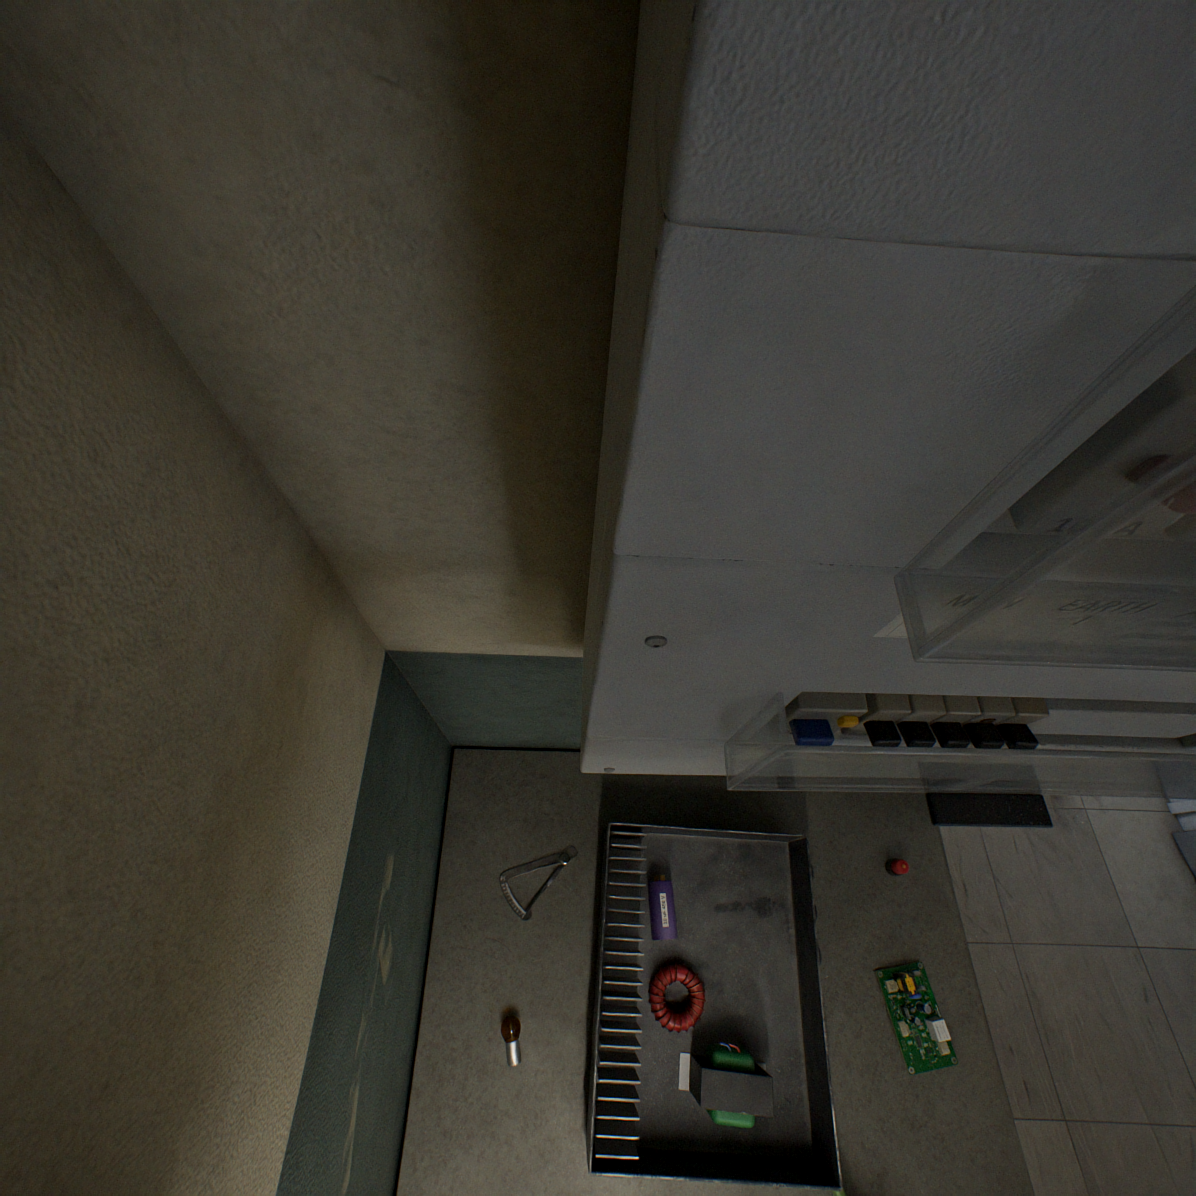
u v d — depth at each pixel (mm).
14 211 167
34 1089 187
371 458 292
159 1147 247
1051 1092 1381
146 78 158
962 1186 644
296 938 358
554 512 332
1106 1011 1465
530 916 726
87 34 151
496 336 229
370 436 278
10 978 176
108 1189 221
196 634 251
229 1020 290
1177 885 1617
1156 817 1700
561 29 148
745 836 761
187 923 254
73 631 190
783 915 749
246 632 290
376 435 277
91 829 201
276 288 210
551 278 207
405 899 607
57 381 181
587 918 734
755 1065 659
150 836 229
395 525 344
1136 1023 1460
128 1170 230
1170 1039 1451
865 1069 683
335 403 259
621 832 729
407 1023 634
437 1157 621
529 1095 649
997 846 1627
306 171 177
